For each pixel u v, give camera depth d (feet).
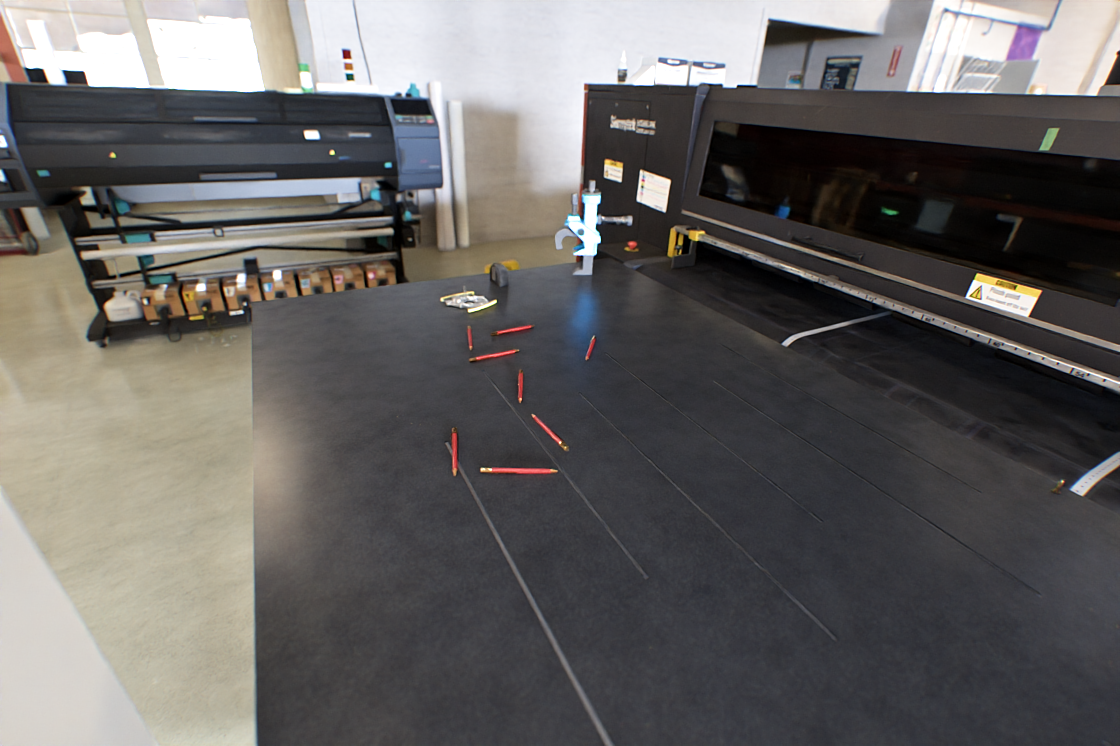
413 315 4.835
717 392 3.801
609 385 3.828
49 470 7.146
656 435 3.290
